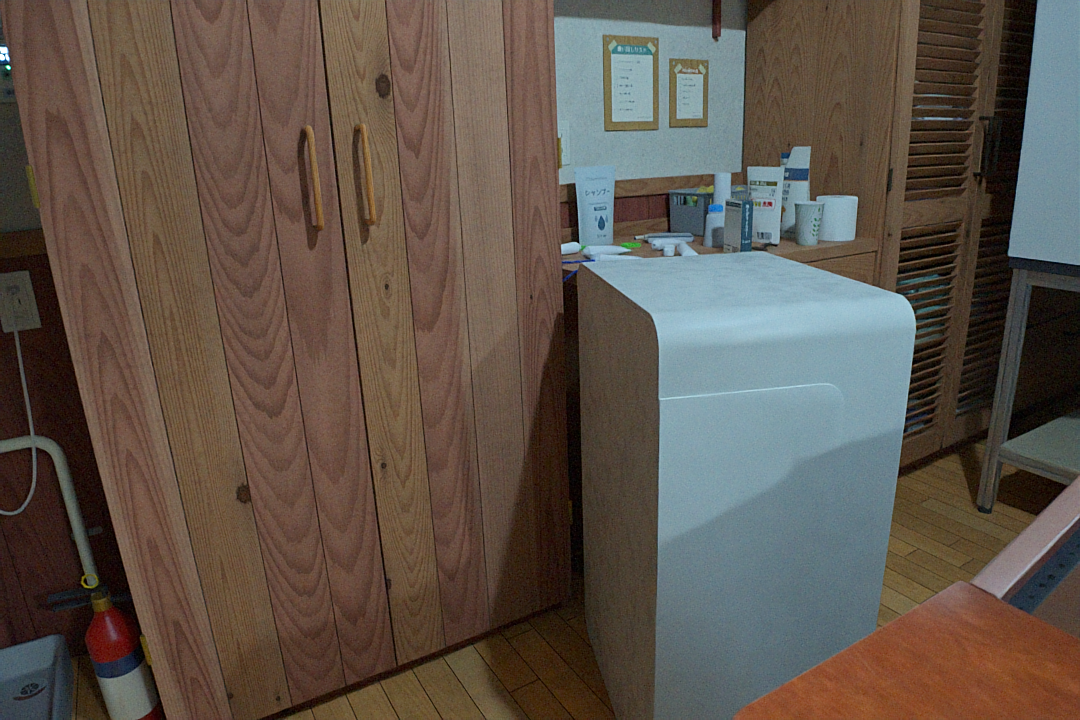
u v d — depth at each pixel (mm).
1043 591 506
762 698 422
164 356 1114
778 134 2131
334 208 1197
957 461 2386
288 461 1260
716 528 991
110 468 1110
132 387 1100
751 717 408
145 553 1168
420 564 1454
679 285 1098
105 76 983
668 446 941
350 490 1336
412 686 1487
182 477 1172
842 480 1005
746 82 2198
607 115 1987
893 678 430
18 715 1366
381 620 1438
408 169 1247
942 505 2108
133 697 1334
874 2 1777
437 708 1424
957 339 2191
